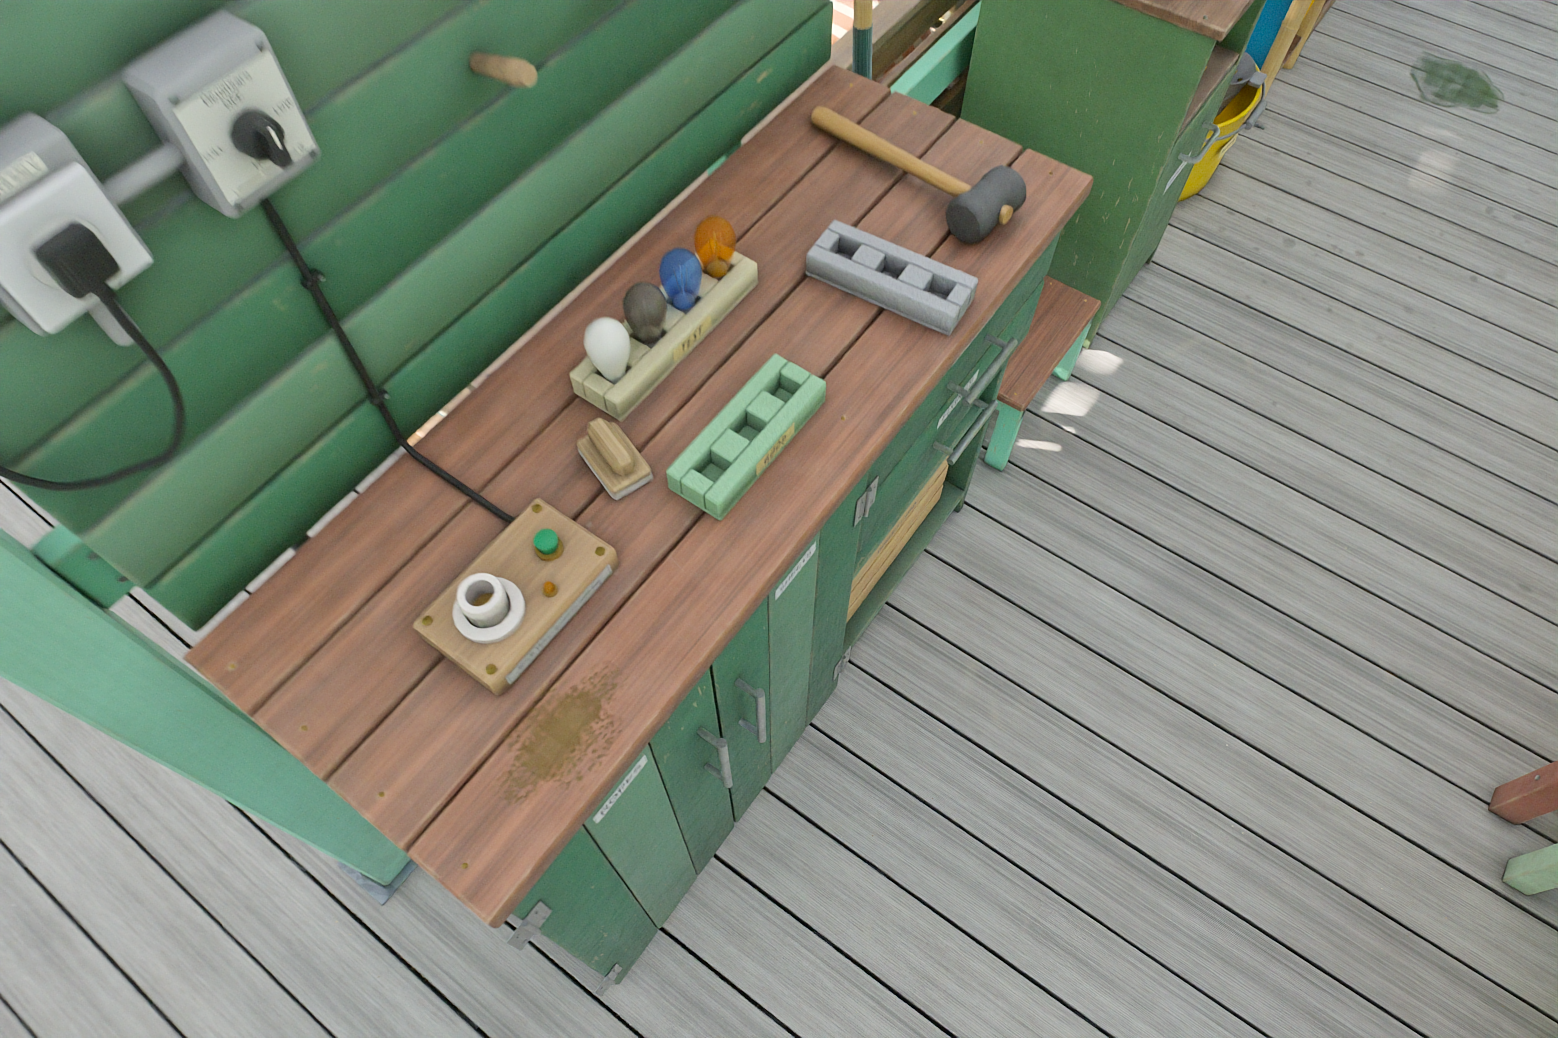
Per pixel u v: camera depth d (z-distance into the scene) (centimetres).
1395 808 173.0
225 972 160.5
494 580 92.2
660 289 116.4
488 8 87.5
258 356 86.3
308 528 102.9
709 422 110.6
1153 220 207.2
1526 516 203.3
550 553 97.5
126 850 170.5
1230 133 230.4
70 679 89.3
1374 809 172.9
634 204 121.5
